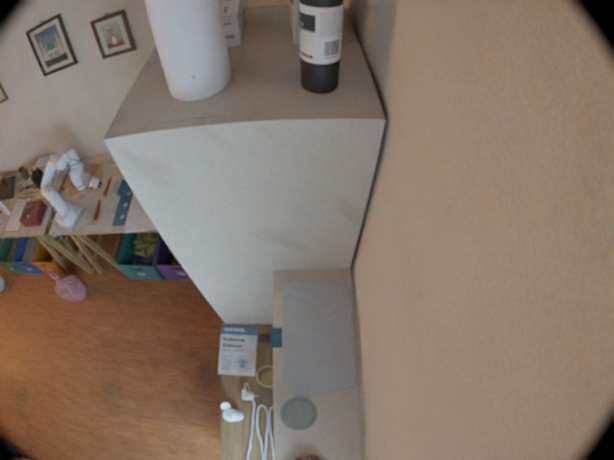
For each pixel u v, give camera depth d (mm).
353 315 845
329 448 673
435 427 298
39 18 1059
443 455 262
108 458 1692
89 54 1402
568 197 131
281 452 670
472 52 211
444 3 233
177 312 2312
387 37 437
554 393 127
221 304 1154
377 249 620
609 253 99
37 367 1996
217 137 495
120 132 477
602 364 93
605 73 81
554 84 125
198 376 2079
